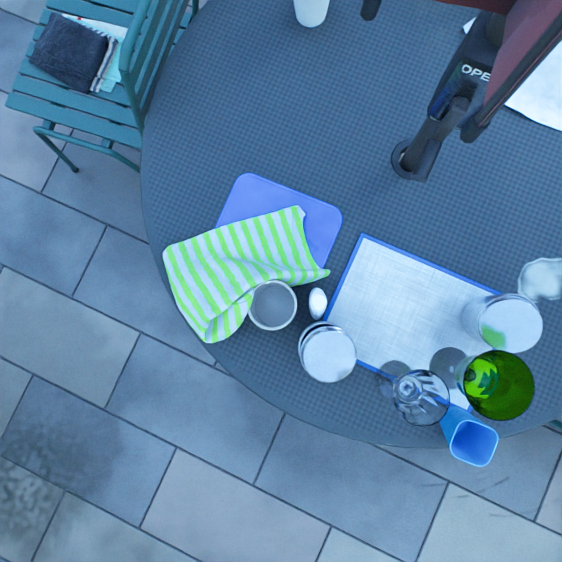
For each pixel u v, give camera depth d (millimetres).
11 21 1652
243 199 779
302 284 758
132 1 1130
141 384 1474
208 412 1451
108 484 1444
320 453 1416
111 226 1547
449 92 484
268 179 782
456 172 764
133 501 1434
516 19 352
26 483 1460
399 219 761
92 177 1565
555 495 1361
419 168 551
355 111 787
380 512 1385
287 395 739
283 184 780
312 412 734
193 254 739
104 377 1484
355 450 1410
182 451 1443
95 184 1561
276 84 801
